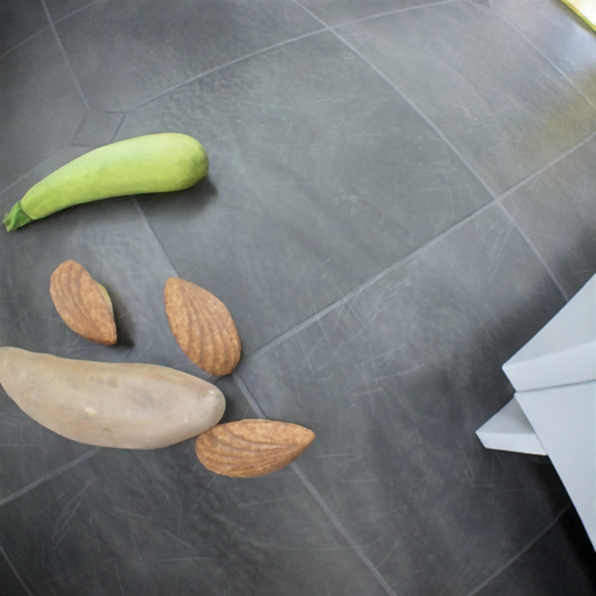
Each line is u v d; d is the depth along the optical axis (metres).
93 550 0.239
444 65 0.376
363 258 0.309
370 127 0.344
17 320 0.285
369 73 0.365
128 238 0.307
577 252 0.321
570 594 0.231
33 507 0.244
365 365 0.287
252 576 0.242
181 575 0.239
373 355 0.289
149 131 0.336
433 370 0.288
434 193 0.328
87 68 0.361
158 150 0.276
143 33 0.377
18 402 0.226
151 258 0.303
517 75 0.383
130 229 0.309
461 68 0.377
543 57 0.401
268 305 0.296
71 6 0.402
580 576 0.236
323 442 0.271
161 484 0.258
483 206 0.327
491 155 0.344
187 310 0.257
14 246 0.302
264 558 0.246
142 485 0.257
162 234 0.309
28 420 0.264
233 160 0.329
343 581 0.243
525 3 0.444
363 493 0.262
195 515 0.253
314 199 0.321
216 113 0.343
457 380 0.286
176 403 0.228
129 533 0.246
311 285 0.302
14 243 0.303
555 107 0.373
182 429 0.229
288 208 0.318
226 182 0.323
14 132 0.337
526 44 0.406
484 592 0.238
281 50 0.370
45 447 0.259
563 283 0.311
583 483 0.164
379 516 0.257
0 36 0.391
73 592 0.226
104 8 0.396
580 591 0.231
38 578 0.226
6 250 0.301
